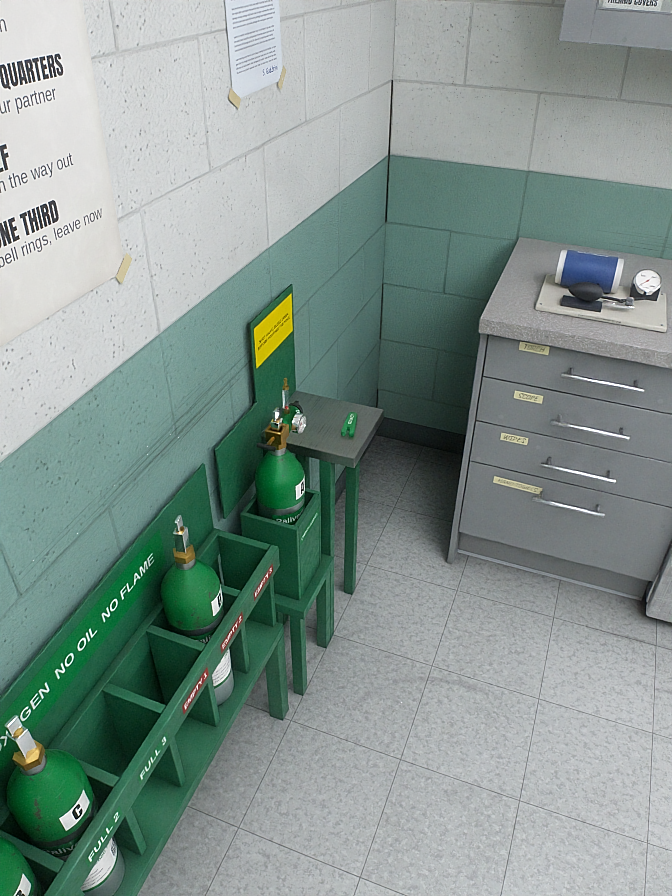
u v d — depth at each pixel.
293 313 1.705
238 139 1.310
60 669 1.103
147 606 1.330
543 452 1.922
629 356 1.636
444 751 1.768
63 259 0.943
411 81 2.056
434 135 2.119
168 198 1.146
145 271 1.132
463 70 1.985
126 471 1.213
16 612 1.016
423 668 1.971
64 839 0.995
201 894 1.489
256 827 1.610
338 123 1.753
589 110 1.925
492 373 1.841
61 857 1.021
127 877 1.191
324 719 1.840
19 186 0.840
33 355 0.935
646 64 1.810
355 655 2.005
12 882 0.876
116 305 1.081
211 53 1.158
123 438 1.182
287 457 1.535
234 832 1.599
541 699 1.890
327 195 1.794
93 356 1.057
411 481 2.636
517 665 1.980
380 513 2.492
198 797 1.665
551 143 2.011
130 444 1.206
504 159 2.085
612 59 1.834
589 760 1.747
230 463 1.542
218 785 1.690
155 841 1.242
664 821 1.618
